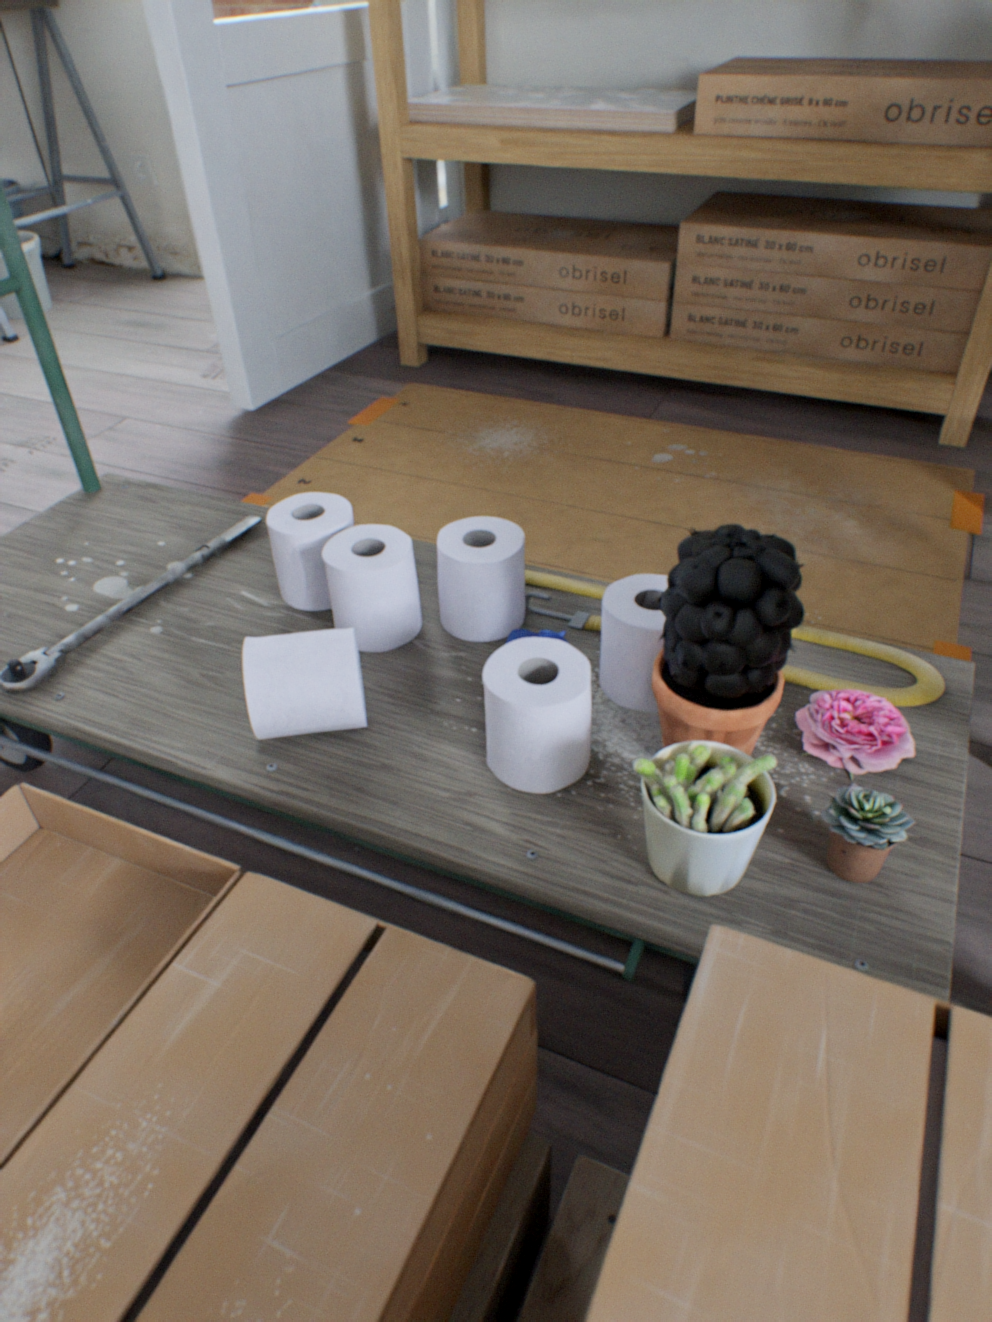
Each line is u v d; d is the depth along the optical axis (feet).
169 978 1.913
